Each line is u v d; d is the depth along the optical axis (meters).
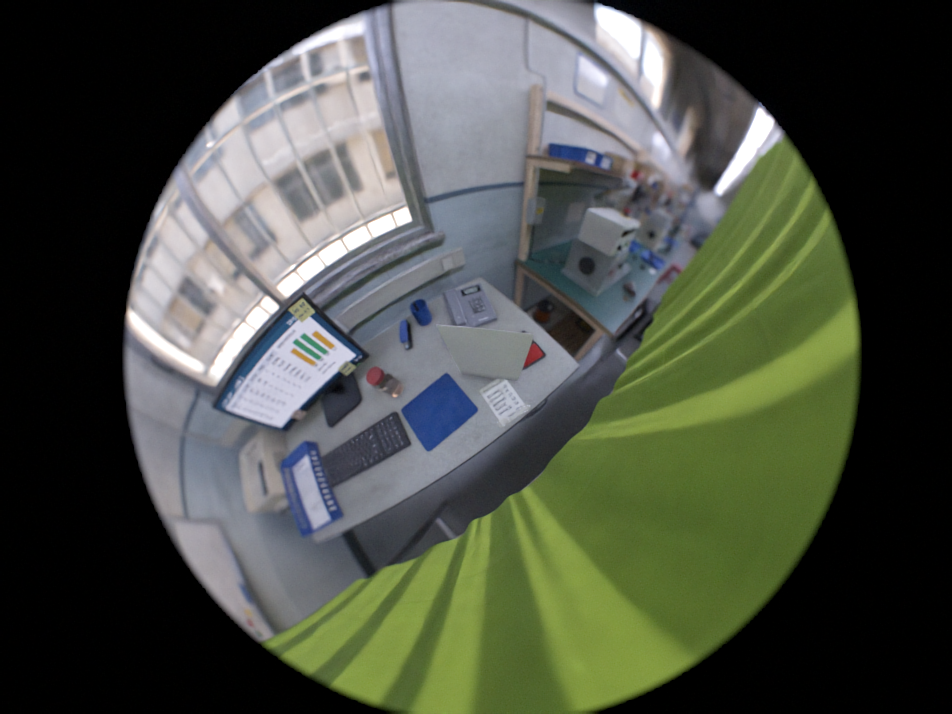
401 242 0.549
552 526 0.151
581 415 1.219
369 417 0.535
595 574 0.058
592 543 0.090
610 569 0.055
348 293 0.510
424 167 0.345
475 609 0.066
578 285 0.834
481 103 0.217
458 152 0.350
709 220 2.615
